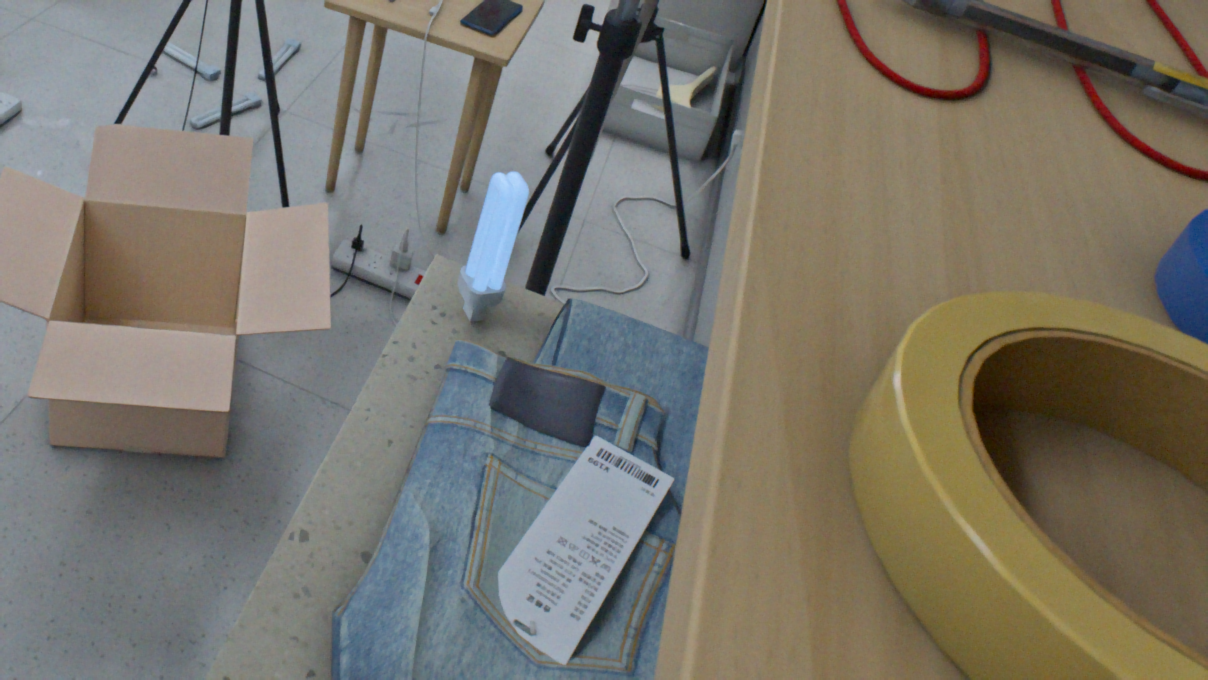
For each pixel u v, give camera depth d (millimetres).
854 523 202
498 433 744
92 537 1634
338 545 689
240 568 1622
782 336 243
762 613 183
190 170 1884
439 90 2866
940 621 181
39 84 2647
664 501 718
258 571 1622
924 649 182
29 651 1477
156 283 1959
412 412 789
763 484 207
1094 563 201
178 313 2003
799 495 206
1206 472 219
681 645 180
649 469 728
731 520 199
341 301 2138
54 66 2724
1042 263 280
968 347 213
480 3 2177
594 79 1050
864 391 232
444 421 751
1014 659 169
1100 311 228
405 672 585
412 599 613
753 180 298
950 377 205
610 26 1009
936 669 179
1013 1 428
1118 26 420
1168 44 412
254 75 2810
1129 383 223
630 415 765
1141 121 355
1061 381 227
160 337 1600
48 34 2850
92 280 1953
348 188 2452
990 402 230
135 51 2835
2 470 1713
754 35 3095
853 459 211
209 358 1576
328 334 2057
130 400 1490
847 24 385
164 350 1578
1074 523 209
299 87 2789
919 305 259
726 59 3008
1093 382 225
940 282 268
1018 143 332
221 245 1908
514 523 684
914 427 193
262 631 634
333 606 653
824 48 371
